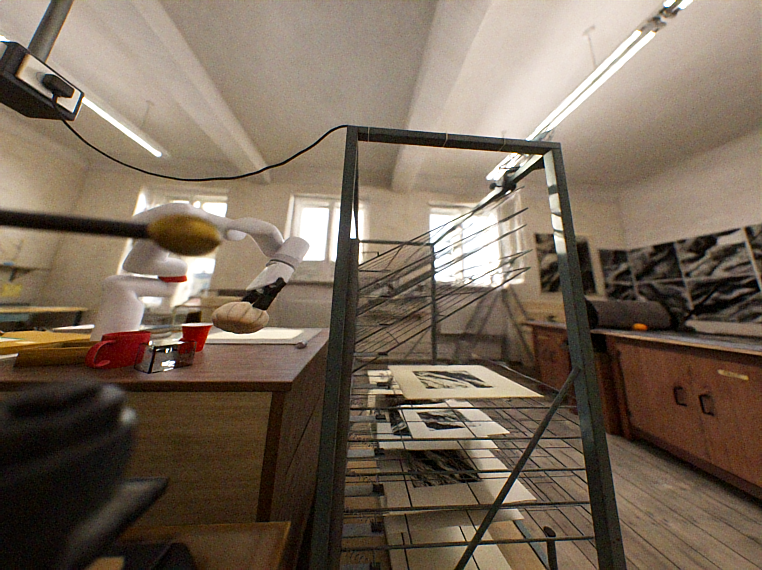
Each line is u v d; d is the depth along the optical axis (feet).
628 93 6.533
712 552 2.377
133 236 0.603
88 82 6.642
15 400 0.347
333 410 1.255
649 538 2.505
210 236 0.638
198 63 5.973
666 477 3.436
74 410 0.369
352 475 1.392
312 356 2.041
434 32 4.750
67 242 9.634
